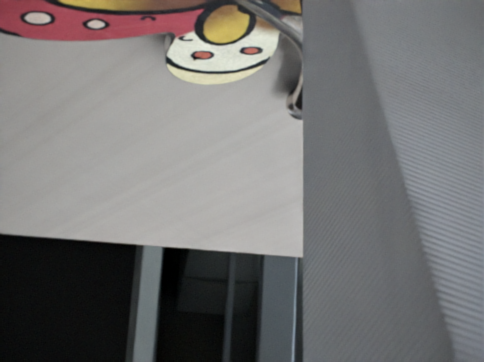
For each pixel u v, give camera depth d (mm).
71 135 161
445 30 56
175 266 1449
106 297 2997
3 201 188
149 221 194
